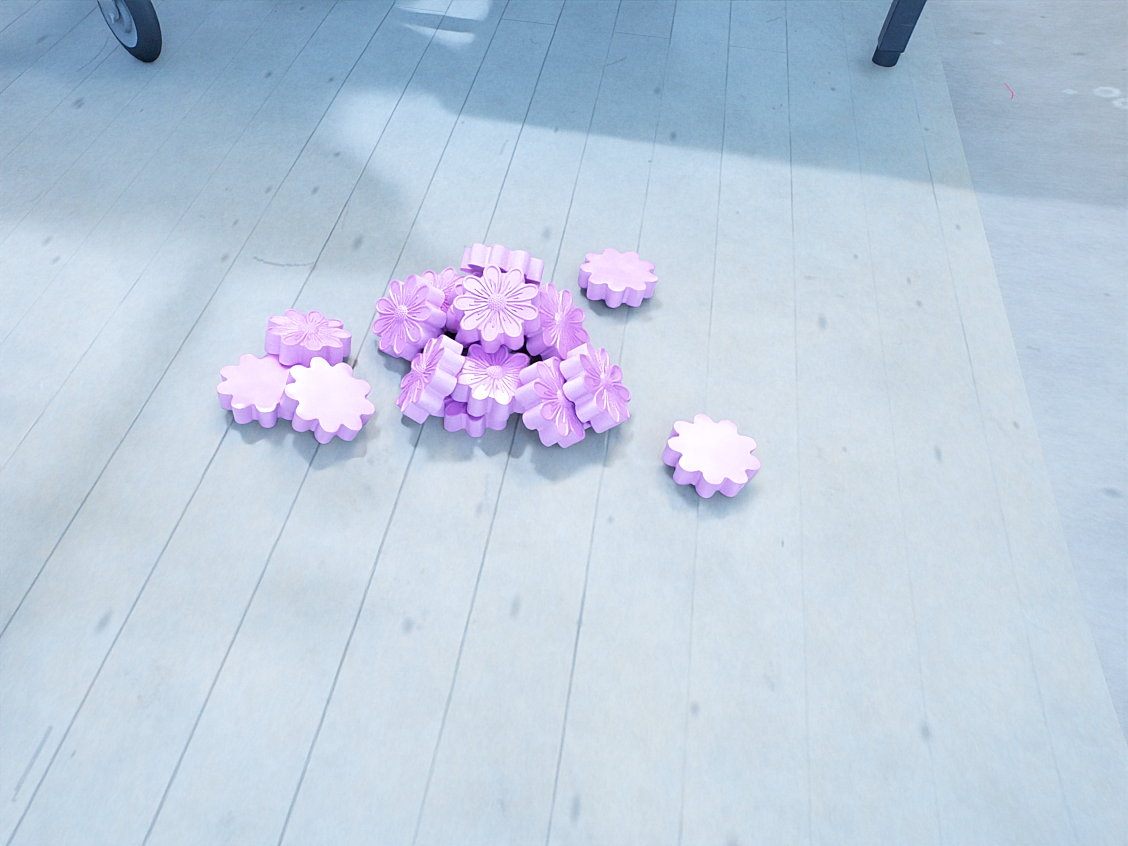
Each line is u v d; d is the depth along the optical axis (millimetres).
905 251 913
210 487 697
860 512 696
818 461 729
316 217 928
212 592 636
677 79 1133
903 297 866
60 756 558
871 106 1101
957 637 627
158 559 653
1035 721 588
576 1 1272
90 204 932
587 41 1193
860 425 756
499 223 929
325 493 696
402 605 633
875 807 550
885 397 778
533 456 726
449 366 702
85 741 565
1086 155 1034
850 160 1021
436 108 1073
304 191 957
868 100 1111
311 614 626
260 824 535
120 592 635
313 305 839
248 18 1214
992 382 793
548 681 598
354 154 1005
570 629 624
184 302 837
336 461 717
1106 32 1215
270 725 574
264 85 1098
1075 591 654
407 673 599
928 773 564
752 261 897
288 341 748
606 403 710
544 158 1009
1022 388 789
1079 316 854
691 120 1069
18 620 618
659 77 1135
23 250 880
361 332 817
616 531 679
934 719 588
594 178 986
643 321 836
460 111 1070
